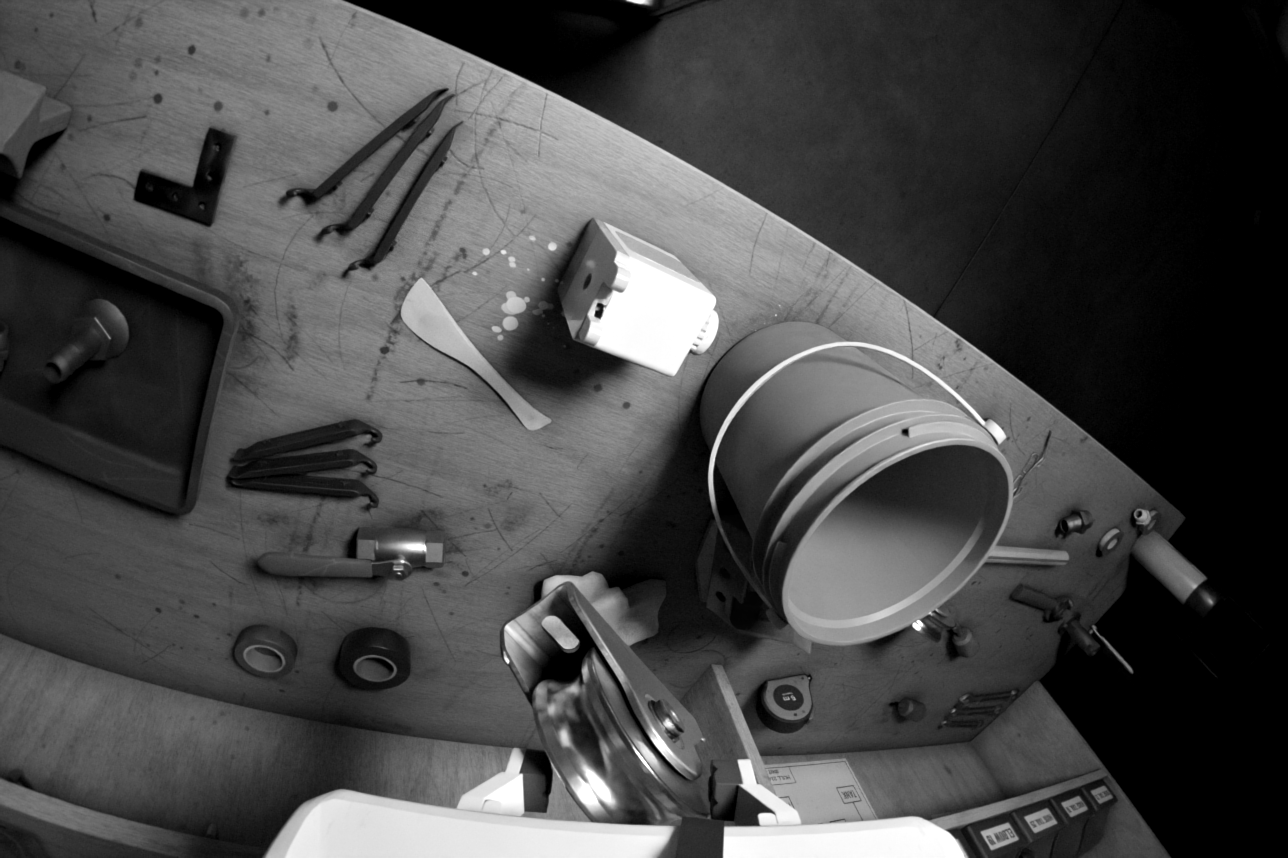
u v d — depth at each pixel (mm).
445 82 318
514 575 544
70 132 246
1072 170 1505
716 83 1160
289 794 496
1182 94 1446
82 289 296
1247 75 1430
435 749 641
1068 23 1244
